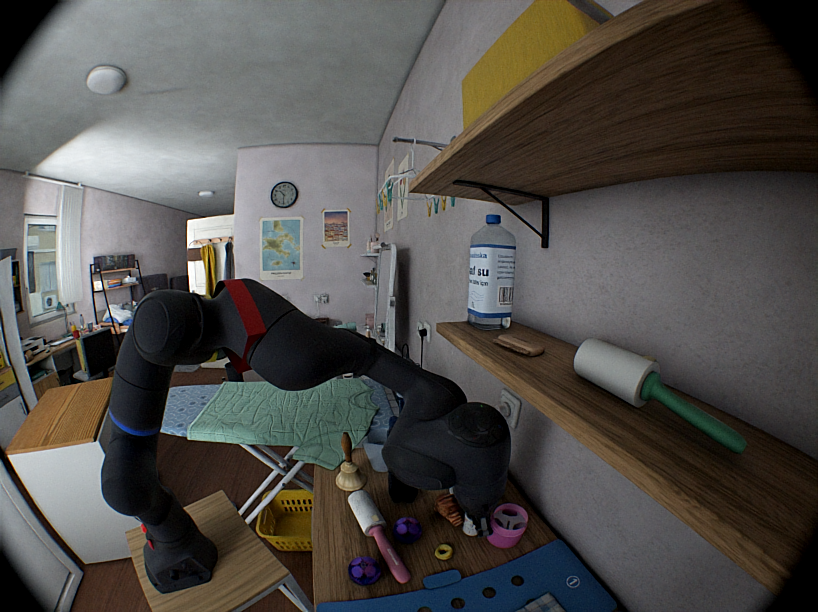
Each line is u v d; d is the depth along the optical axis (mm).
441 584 327
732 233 155
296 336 321
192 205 4444
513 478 615
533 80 151
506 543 398
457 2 639
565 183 374
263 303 323
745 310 148
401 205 1757
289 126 2082
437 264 1152
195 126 1634
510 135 241
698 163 160
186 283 4895
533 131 223
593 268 397
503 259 520
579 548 349
